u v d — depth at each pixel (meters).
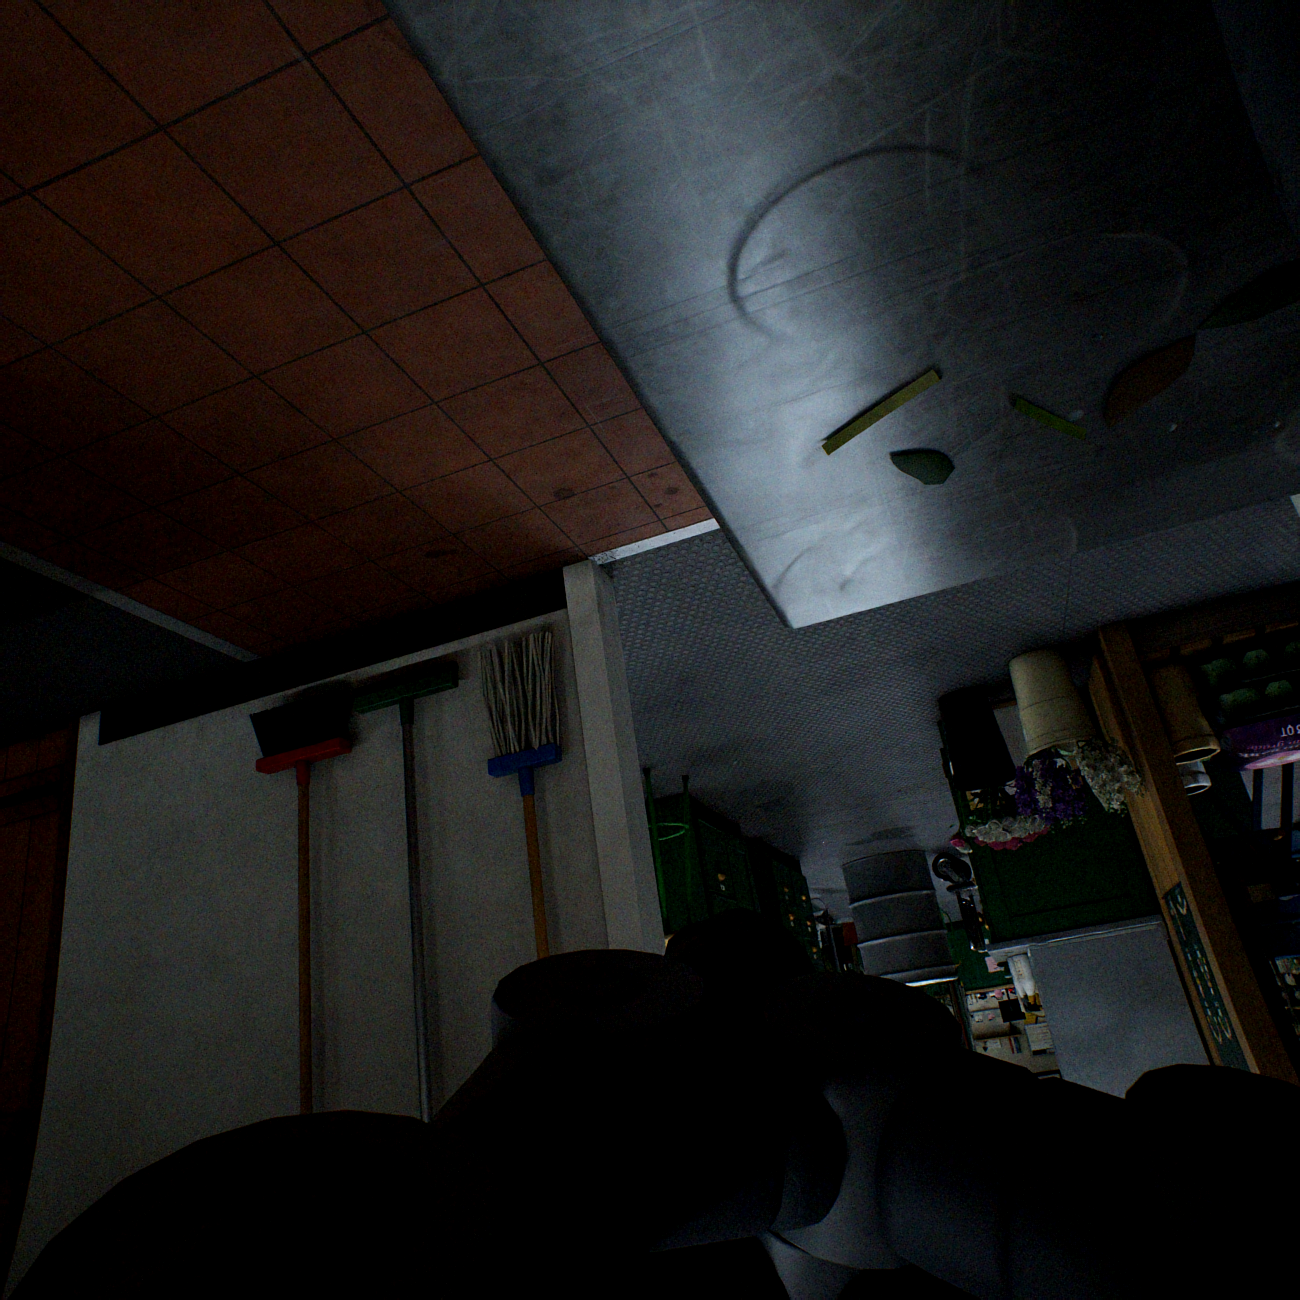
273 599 2.213
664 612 2.588
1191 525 2.559
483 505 1.975
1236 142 0.242
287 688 2.436
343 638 2.426
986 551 0.440
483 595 2.322
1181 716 3.128
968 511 0.402
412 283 1.406
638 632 2.686
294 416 1.639
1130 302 0.292
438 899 2.108
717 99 0.209
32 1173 2.239
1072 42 0.209
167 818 2.441
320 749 2.249
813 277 0.264
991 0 0.198
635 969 0.087
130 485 1.747
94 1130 2.220
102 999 2.331
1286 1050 2.837
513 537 2.110
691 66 0.201
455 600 2.346
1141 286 0.286
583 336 1.559
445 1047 1.995
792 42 0.200
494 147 0.213
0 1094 2.363
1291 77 0.116
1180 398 0.346
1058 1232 0.062
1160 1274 0.059
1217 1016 2.980
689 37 0.195
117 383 1.504
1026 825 3.319
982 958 13.143
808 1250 0.073
